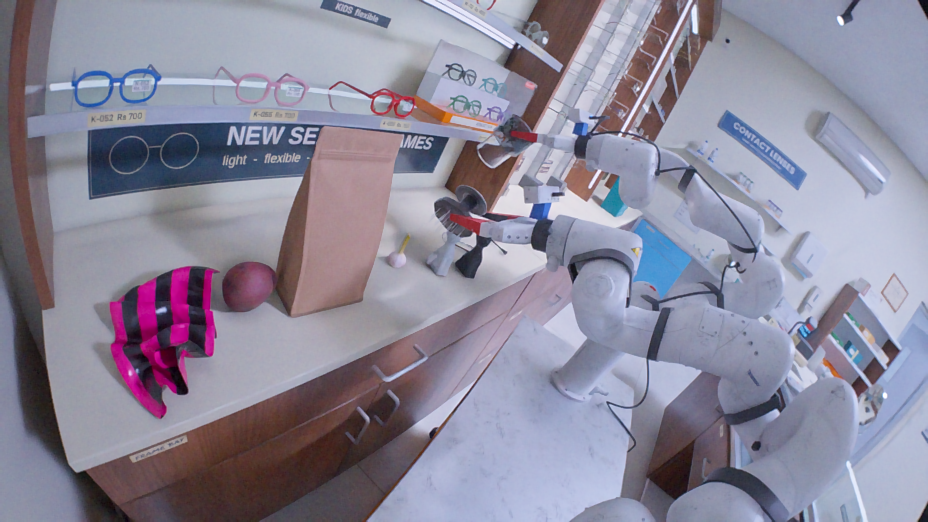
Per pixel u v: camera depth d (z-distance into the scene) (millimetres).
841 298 2073
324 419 623
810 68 1955
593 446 722
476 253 798
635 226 2986
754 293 576
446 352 926
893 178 1587
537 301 1455
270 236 639
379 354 621
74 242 377
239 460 473
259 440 487
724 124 2658
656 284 2935
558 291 1737
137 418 278
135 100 285
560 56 913
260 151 641
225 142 567
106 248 412
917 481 906
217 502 500
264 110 425
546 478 609
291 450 601
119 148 403
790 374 1036
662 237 2842
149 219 510
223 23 420
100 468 235
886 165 1622
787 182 2388
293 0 480
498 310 1050
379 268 712
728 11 2306
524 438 676
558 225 529
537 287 1269
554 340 1005
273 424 491
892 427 1641
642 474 1571
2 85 180
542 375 860
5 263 290
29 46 133
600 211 2032
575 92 1428
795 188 2338
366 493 1051
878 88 1249
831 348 2215
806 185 2266
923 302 1433
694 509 234
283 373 435
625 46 1518
